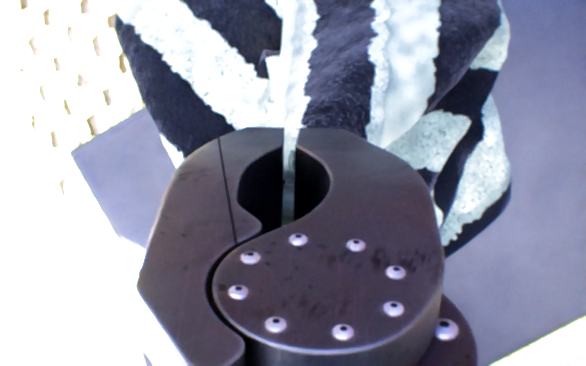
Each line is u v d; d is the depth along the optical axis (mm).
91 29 382
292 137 276
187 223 185
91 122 388
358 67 293
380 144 291
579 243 351
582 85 347
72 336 387
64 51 385
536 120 350
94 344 387
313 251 176
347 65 295
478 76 330
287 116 290
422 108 300
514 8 349
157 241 178
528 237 353
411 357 160
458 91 332
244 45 355
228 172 208
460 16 309
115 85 381
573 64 347
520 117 351
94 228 385
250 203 221
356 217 189
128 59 366
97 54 386
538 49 348
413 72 296
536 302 354
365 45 302
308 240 180
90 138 383
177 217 187
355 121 283
